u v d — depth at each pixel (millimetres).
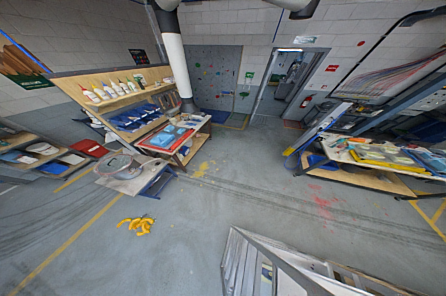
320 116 3438
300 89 2972
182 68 1093
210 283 1093
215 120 3479
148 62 2986
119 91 1066
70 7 1666
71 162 1984
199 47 2715
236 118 3820
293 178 2028
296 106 3391
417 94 1332
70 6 1663
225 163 2271
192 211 1580
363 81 2449
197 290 1059
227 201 1695
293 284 367
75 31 1777
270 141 2863
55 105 1846
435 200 1766
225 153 2495
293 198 1749
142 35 2647
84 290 1048
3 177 1636
